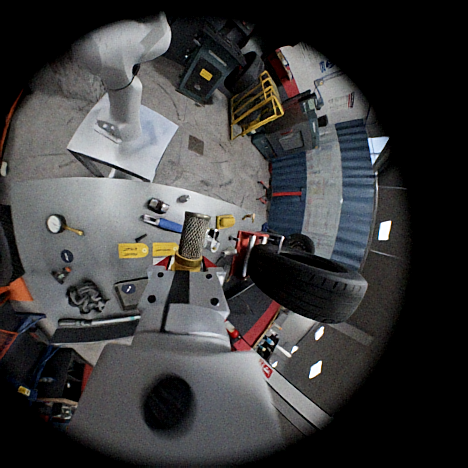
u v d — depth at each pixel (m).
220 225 0.480
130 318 0.353
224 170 1.467
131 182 0.271
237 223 0.574
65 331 0.207
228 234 0.553
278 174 2.010
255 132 1.374
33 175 0.339
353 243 0.687
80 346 0.876
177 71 0.533
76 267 0.236
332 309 0.128
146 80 0.483
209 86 0.605
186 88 0.663
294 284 0.237
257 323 1.472
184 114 0.896
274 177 2.110
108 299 0.311
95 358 1.042
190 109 0.897
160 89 0.616
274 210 2.277
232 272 0.663
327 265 0.296
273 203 2.292
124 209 0.284
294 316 3.809
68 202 0.188
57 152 0.418
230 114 1.159
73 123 0.385
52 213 0.166
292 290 0.241
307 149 1.060
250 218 0.641
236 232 0.589
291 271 0.254
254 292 2.462
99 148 0.256
